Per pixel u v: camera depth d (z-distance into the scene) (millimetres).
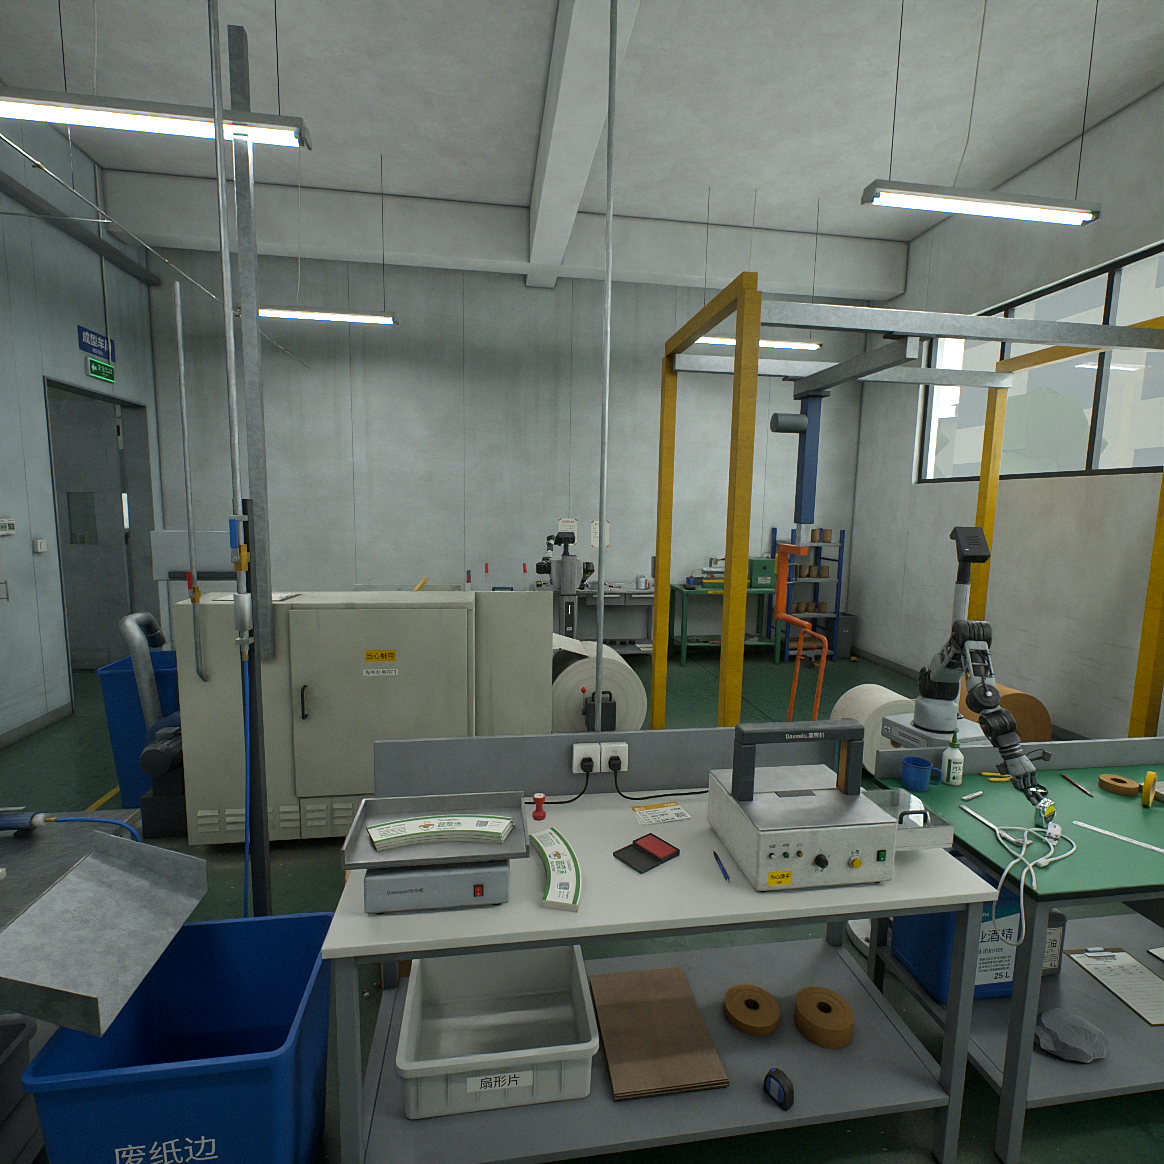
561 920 1382
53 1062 1274
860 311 3162
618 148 4862
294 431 6394
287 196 5540
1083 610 4562
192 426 6245
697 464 7075
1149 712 3606
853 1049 1738
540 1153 1444
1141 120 4156
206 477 6324
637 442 6940
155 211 5402
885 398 6838
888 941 2206
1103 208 4413
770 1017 1805
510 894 1471
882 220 5985
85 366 5092
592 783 1986
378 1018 1812
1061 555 4737
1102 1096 1654
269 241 5563
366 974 2270
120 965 1344
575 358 6724
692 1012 1825
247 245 2586
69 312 4898
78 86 4246
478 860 1398
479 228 5812
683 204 5742
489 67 3986
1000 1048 1774
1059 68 3899
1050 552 4830
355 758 2956
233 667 2836
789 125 4530
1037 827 1832
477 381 6602
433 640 2941
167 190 5396
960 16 3504
